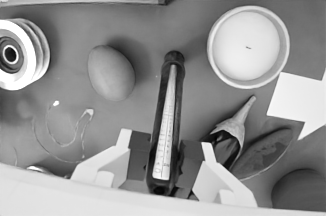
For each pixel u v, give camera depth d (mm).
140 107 355
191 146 106
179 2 291
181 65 251
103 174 78
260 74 257
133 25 308
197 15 295
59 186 61
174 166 98
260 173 353
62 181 63
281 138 328
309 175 347
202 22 298
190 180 103
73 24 314
